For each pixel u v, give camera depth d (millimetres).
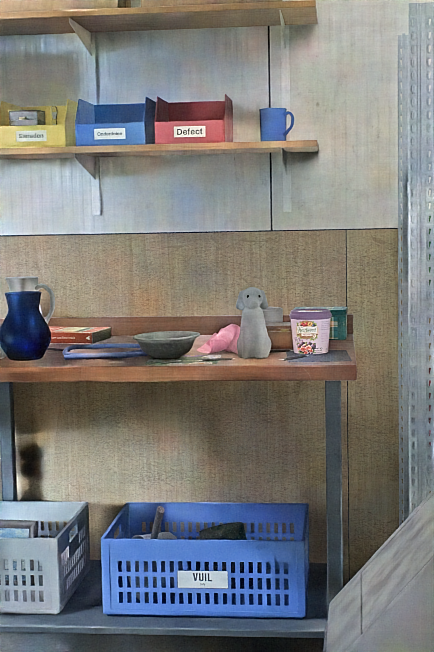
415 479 3081
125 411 3688
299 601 3114
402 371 3565
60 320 3658
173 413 3672
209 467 3678
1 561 3196
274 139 3330
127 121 3535
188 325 3615
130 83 3572
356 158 3523
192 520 3526
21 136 3315
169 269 3623
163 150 3265
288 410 3631
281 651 3375
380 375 3587
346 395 3606
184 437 3676
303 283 3582
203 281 3615
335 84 3506
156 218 3609
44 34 3585
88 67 3570
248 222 3580
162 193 3599
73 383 3697
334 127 3520
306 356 3015
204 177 3579
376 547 3648
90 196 3624
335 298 3576
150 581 3156
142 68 3563
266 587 3125
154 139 3454
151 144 3267
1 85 3617
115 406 3690
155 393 3671
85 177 3620
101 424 3701
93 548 3750
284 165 3415
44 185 3636
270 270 3589
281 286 3590
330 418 2933
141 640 3484
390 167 3515
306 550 3316
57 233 3649
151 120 3403
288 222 3566
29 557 3186
